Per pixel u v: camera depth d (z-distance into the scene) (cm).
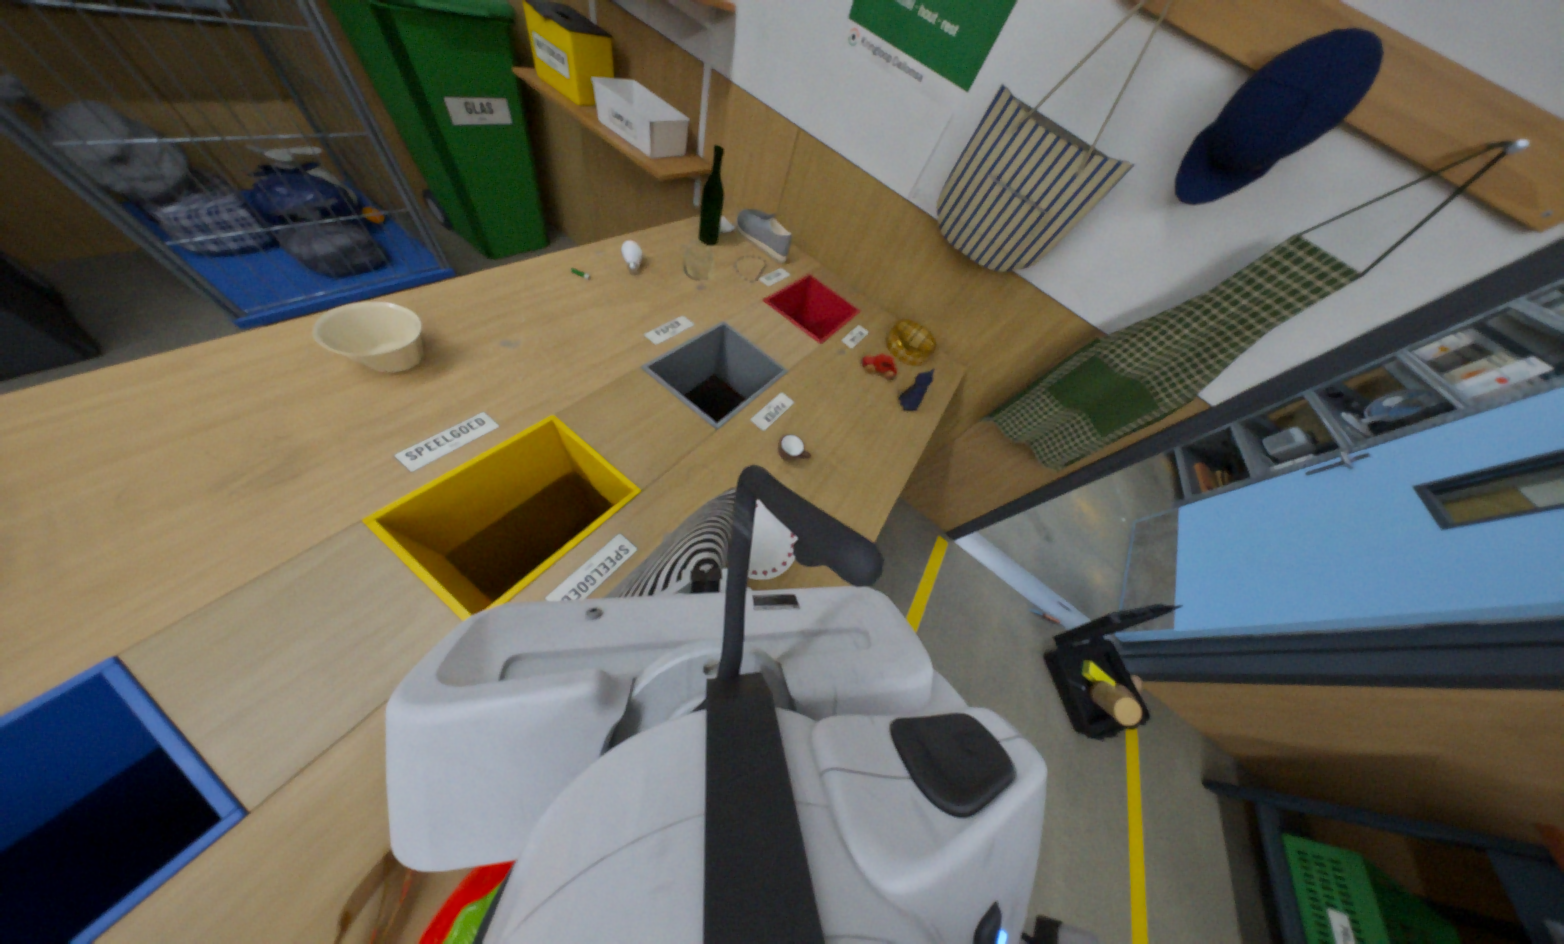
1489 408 181.1
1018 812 7.8
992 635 176.2
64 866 52.4
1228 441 308.6
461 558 87.9
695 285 111.0
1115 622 149.9
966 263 117.7
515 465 72.2
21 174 119.7
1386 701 125.9
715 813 5.9
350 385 63.9
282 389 60.2
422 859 9.6
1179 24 70.9
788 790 6.3
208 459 52.3
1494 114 59.7
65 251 133.6
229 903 34.9
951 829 6.9
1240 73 71.4
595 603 16.1
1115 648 184.7
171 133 135.5
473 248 202.6
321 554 50.8
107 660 40.0
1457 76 59.6
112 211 96.5
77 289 130.9
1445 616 115.9
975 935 7.2
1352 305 80.4
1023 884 8.3
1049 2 79.0
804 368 106.4
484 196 178.2
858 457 94.2
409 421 63.9
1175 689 176.9
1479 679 106.6
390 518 56.8
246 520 50.1
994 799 7.8
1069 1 77.5
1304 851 141.5
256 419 56.8
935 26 90.3
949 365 134.1
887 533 188.9
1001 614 184.5
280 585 47.8
